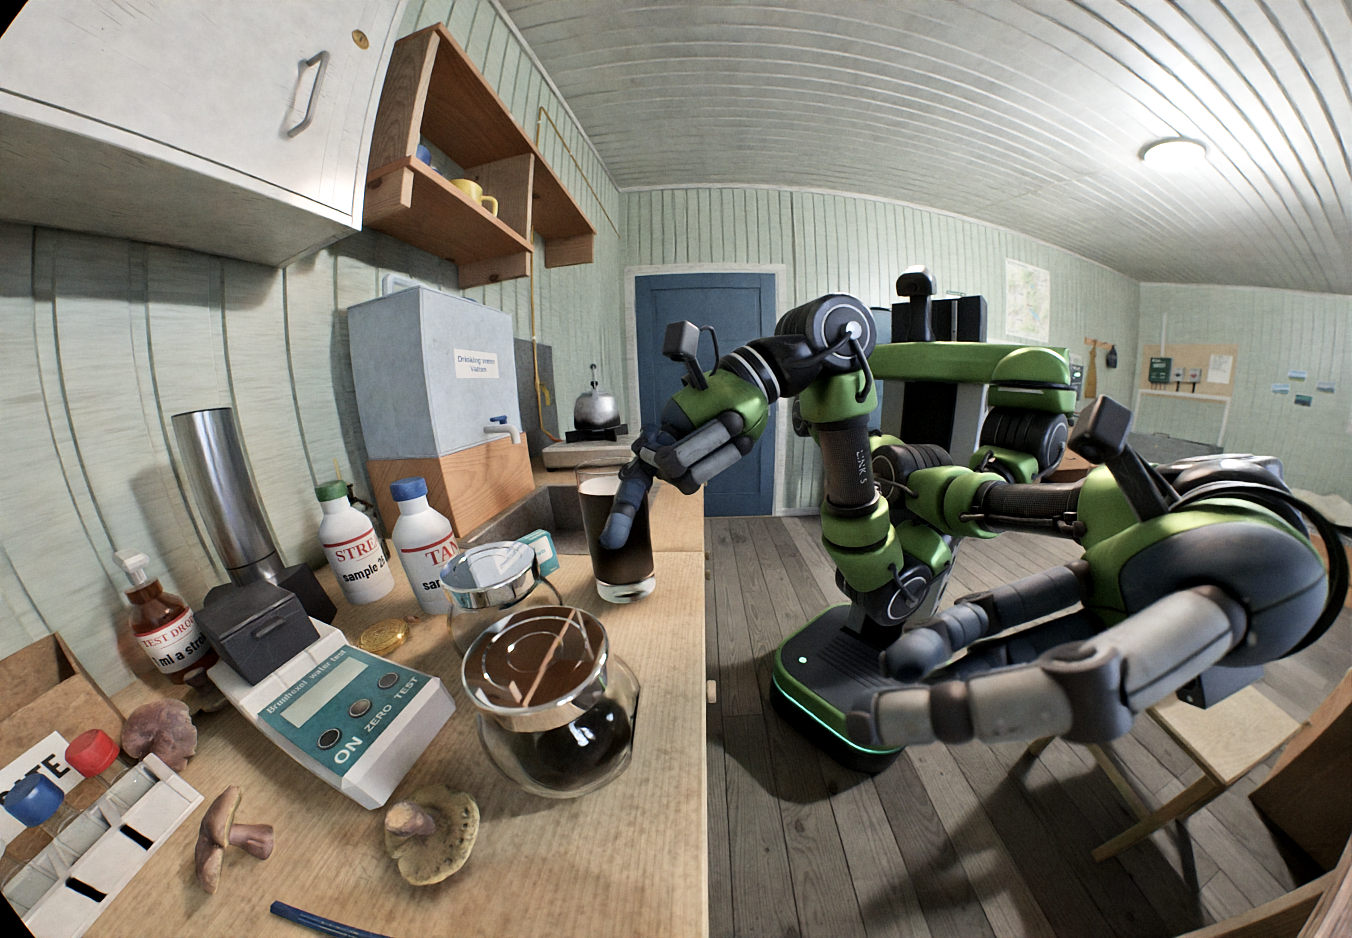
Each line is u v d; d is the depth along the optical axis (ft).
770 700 2.979
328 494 0.746
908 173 4.650
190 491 0.483
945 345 1.653
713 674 3.527
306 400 0.971
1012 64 1.444
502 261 1.920
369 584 0.837
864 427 0.932
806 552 6.438
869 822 1.663
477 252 1.770
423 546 0.793
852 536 1.018
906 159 4.152
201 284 0.432
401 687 0.456
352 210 0.671
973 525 0.882
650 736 0.541
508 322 1.839
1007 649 0.302
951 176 4.355
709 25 1.771
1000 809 1.431
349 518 0.804
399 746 0.363
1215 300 3.726
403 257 1.408
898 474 1.240
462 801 0.319
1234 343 3.480
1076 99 1.491
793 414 2.512
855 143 3.953
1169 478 0.315
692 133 3.988
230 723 0.271
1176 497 0.210
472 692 0.344
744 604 4.895
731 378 0.789
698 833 0.349
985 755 1.962
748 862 1.477
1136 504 0.234
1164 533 0.181
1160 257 4.012
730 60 2.308
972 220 6.050
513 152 1.628
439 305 1.222
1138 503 0.232
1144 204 2.624
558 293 3.800
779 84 2.708
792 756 2.403
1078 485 0.545
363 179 0.662
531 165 1.719
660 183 5.943
